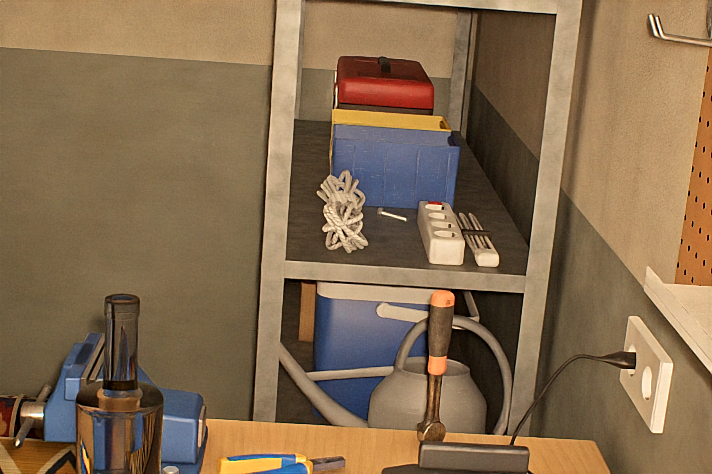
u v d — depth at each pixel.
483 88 2.885
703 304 0.977
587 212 1.763
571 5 1.793
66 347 3.278
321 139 2.855
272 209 1.866
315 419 2.380
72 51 3.063
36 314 3.251
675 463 1.289
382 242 2.032
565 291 1.873
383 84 2.609
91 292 3.238
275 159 1.845
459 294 3.073
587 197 1.768
